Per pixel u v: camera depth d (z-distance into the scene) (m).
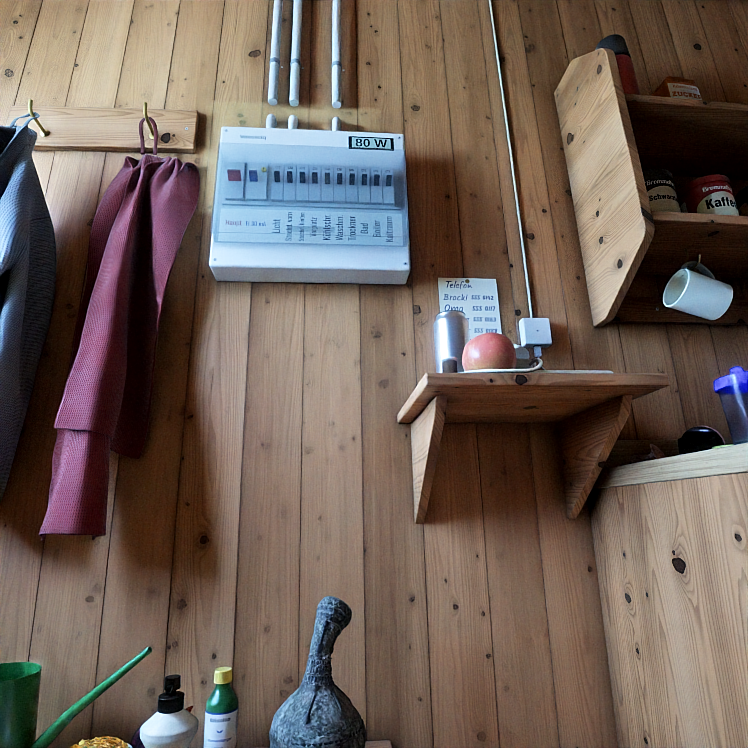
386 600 0.871
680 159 1.142
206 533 0.877
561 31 1.311
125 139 1.074
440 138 1.170
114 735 0.776
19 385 0.850
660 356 1.056
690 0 1.401
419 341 1.017
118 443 0.880
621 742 0.823
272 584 0.863
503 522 0.928
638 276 1.109
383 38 1.247
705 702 0.638
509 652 0.864
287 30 1.228
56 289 0.981
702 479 0.654
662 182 0.976
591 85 1.061
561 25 1.319
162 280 0.947
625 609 0.823
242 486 0.906
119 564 0.849
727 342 1.081
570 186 1.161
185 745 0.571
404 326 1.023
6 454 0.801
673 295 0.989
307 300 1.021
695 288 0.914
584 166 1.096
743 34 1.380
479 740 0.820
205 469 0.908
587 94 1.079
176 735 0.561
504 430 0.979
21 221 0.864
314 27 1.238
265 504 0.900
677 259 1.041
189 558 0.862
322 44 1.224
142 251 1.003
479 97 1.218
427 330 1.026
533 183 1.156
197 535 0.874
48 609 0.819
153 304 0.955
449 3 1.305
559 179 1.166
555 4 1.340
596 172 1.046
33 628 0.809
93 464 0.765
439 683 0.840
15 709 0.658
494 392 0.730
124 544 0.859
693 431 0.911
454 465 0.950
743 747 0.573
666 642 0.719
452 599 0.881
